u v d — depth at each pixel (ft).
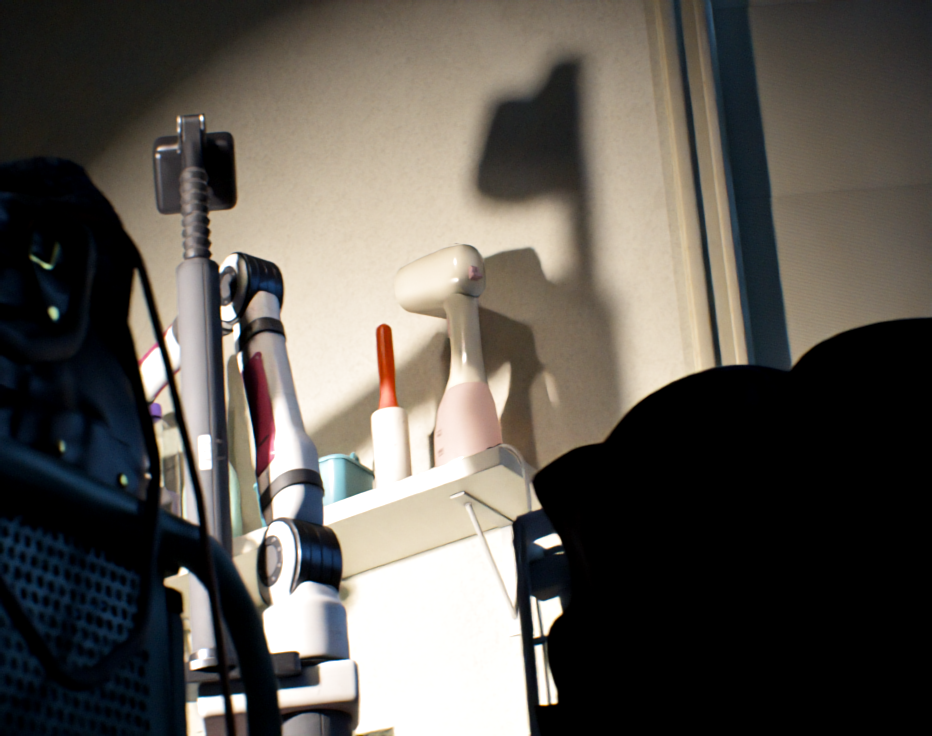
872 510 4.282
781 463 4.300
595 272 9.550
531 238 9.759
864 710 4.181
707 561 4.476
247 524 10.221
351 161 10.376
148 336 10.787
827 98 9.758
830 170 9.652
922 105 9.785
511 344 9.691
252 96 10.782
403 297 9.514
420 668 9.565
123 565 3.699
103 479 3.806
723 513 4.468
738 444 4.490
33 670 3.504
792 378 4.375
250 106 10.775
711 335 9.201
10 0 11.815
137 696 3.659
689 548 4.481
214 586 3.755
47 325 3.800
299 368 10.265
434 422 9.810
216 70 10.942
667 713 4.369
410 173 10.183
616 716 4.385
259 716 3.908
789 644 4.218
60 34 11.562
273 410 7.910
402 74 10.334
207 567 3.760
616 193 9.583
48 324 3.795
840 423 4.314
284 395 7.948
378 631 9.719
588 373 9.456
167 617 3.805
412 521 9.319
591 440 9.376
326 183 10.425
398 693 9.595
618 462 4.511
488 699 9.357
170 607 3.814
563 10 9.941
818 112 9.733
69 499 3.495
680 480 4.491
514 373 9.650
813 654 4.246
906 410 4.284
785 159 9.650
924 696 4.016
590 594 4.621
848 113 9.744
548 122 9.849
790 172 9.633
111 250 4.021
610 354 9.421
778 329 9.399
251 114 10.760
